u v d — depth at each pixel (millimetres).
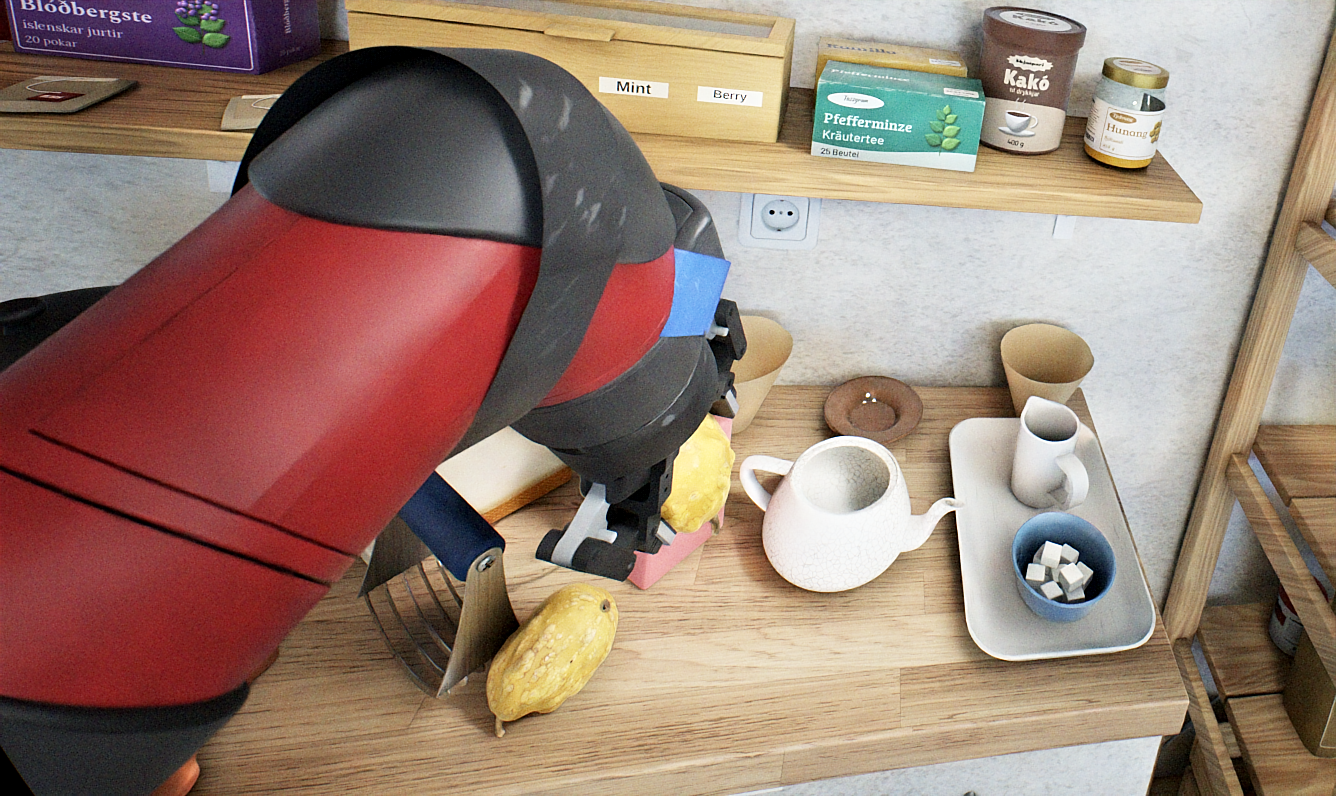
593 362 275
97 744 155
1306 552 1197
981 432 860
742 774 547
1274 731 1008
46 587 152
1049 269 935
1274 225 988
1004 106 718
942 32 816
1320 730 980
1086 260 943
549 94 235
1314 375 1085
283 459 178
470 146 215
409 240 203
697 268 322
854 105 635
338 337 189
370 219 199
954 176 656
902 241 881
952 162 665
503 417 238
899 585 679
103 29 576
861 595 664
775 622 630
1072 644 650
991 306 934
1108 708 614
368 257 198
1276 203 978
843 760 565
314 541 185
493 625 541
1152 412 1042
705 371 368
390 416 194
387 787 501
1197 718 1042
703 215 347
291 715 528
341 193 200
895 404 877
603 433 314
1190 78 896
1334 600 965
